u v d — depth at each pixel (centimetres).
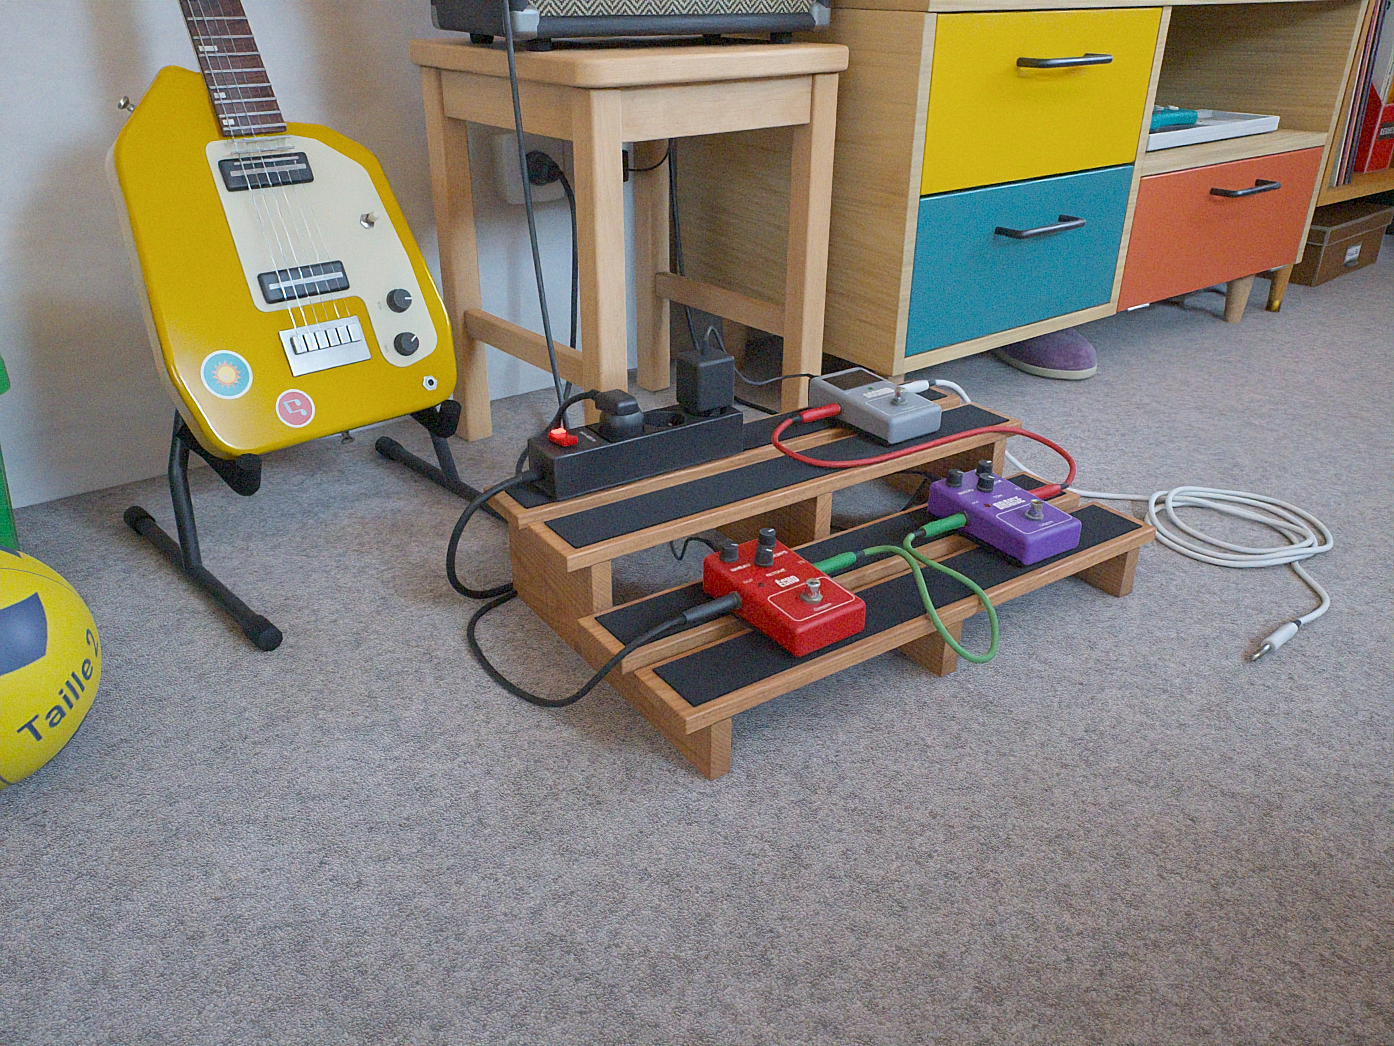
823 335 134.2
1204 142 158.7
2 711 69.5
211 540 110.7
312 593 101.5
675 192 142.9
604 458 93.8
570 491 93.0
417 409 106.2
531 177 133.4
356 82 122.6
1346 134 177.1
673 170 141.8
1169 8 134.0
